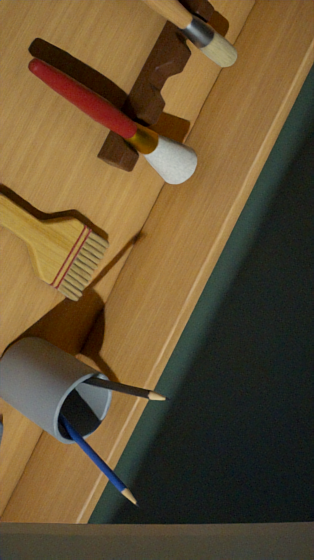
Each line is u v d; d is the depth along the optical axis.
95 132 0.753
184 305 0.802
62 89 0.661
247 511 0.746
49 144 0.717
